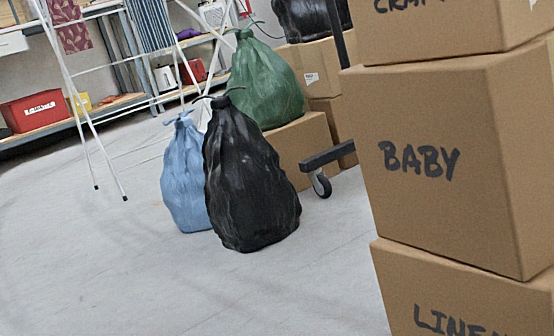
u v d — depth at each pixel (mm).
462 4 768
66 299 1828
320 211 1952
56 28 2879
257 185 1733
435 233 912
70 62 5110
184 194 2053
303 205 2047
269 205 1764
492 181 775
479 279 860
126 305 1674
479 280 861
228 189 1719
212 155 1754
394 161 932
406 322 1036
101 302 1738
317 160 2031
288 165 2149
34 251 2372
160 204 2518
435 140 836
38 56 4979
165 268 1850
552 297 776
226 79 5336
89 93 5213
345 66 2063
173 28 5540
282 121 2144
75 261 2131
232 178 1725
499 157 751
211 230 2058
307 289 1481
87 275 1971
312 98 2327
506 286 824
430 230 920
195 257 1868
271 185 1763
